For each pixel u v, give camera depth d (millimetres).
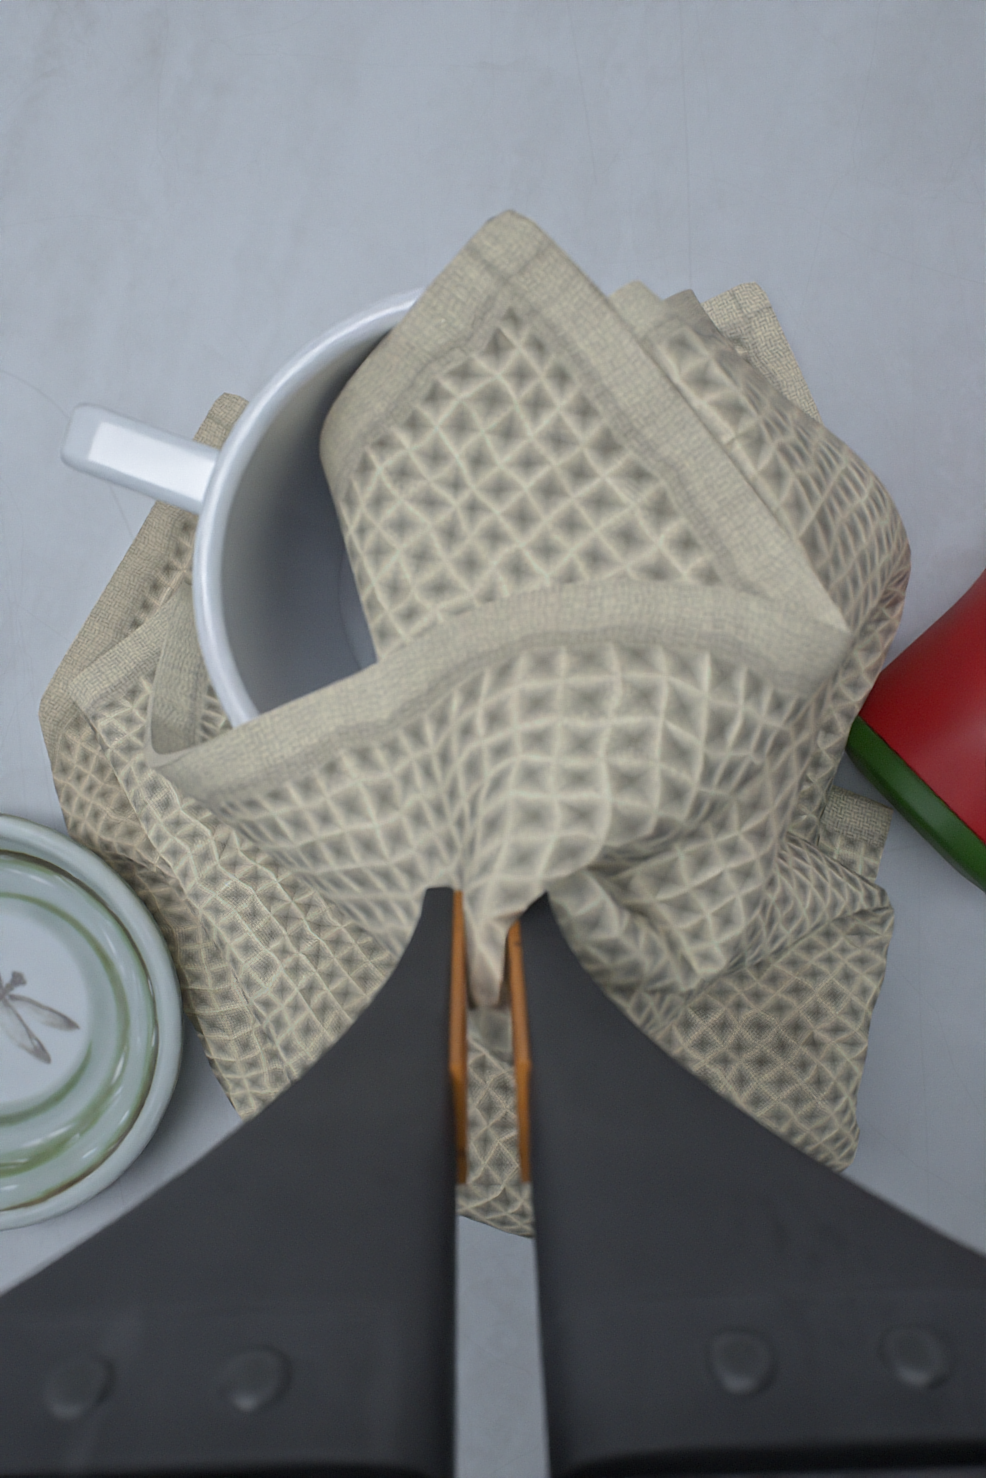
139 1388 91
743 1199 106
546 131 296
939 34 293
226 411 300
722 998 283
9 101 298
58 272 301
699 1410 89
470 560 183
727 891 184
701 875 182
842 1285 98
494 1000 148
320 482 221
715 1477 88
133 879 308
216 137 298
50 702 307
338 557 259
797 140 295
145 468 193
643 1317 96
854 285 298
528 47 295
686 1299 97
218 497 178
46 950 307
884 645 259
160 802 293
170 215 300
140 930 291
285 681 204
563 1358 95
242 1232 105
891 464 301
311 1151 114
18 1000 308
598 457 175
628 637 157
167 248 300
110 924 302
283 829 182
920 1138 316
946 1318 95
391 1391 91
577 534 178
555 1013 133
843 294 298
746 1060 280
